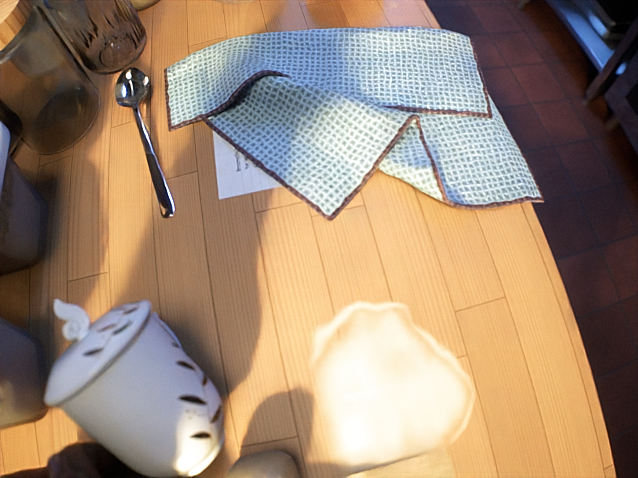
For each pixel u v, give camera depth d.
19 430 0.270
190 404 0.207
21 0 0.245
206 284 0.310
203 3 0.436
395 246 0.312
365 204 0.327
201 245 0.322
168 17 0.432
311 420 0.269
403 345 0.284
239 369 0.285
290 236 0.320
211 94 0.369
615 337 1.052
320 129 0.344
